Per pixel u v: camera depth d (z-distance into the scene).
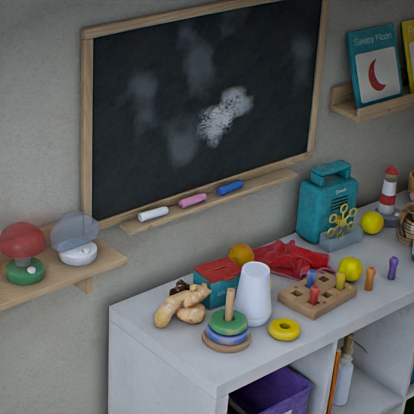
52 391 2.588
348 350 2.768
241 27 2.386
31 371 2.508
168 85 2.331
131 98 2.281
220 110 2.475
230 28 2.365
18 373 2.483
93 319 2.560
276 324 2.458
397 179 3.117
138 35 2.204
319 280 2.623
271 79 2.536
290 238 2.841
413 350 2.806
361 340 2.956
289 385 2.667
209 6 2.283
